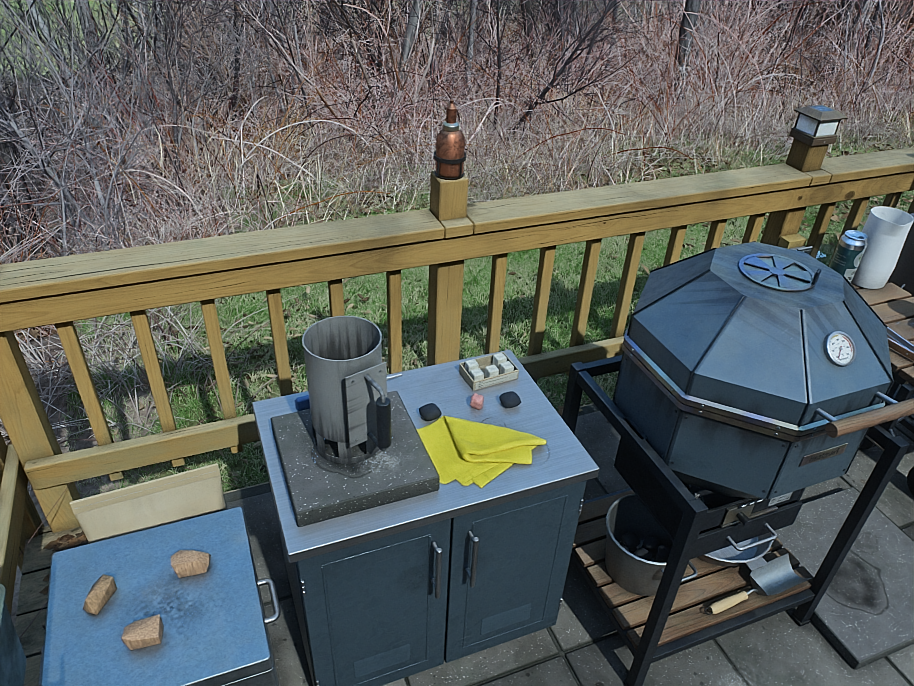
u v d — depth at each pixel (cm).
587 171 717.5
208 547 151.8
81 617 137.1
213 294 190.2
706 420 146.4
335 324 143.8
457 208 207.8
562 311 401.8
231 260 185.0
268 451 155.2
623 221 229.4
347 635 157.9
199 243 190.1
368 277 449.9
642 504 199.9
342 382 134.1
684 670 191.2
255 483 286.1
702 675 190.3
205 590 143.1
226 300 420.7
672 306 152.7
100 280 175.0
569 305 404.3
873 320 153.1
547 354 254.3
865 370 140.8
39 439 199.6
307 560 138.4
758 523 176.1
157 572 146.1
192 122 736.6
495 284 229.4
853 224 279.9
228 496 235.6
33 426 196.6
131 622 136.7
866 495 173.3
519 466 154.6
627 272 249.4
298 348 365.9
